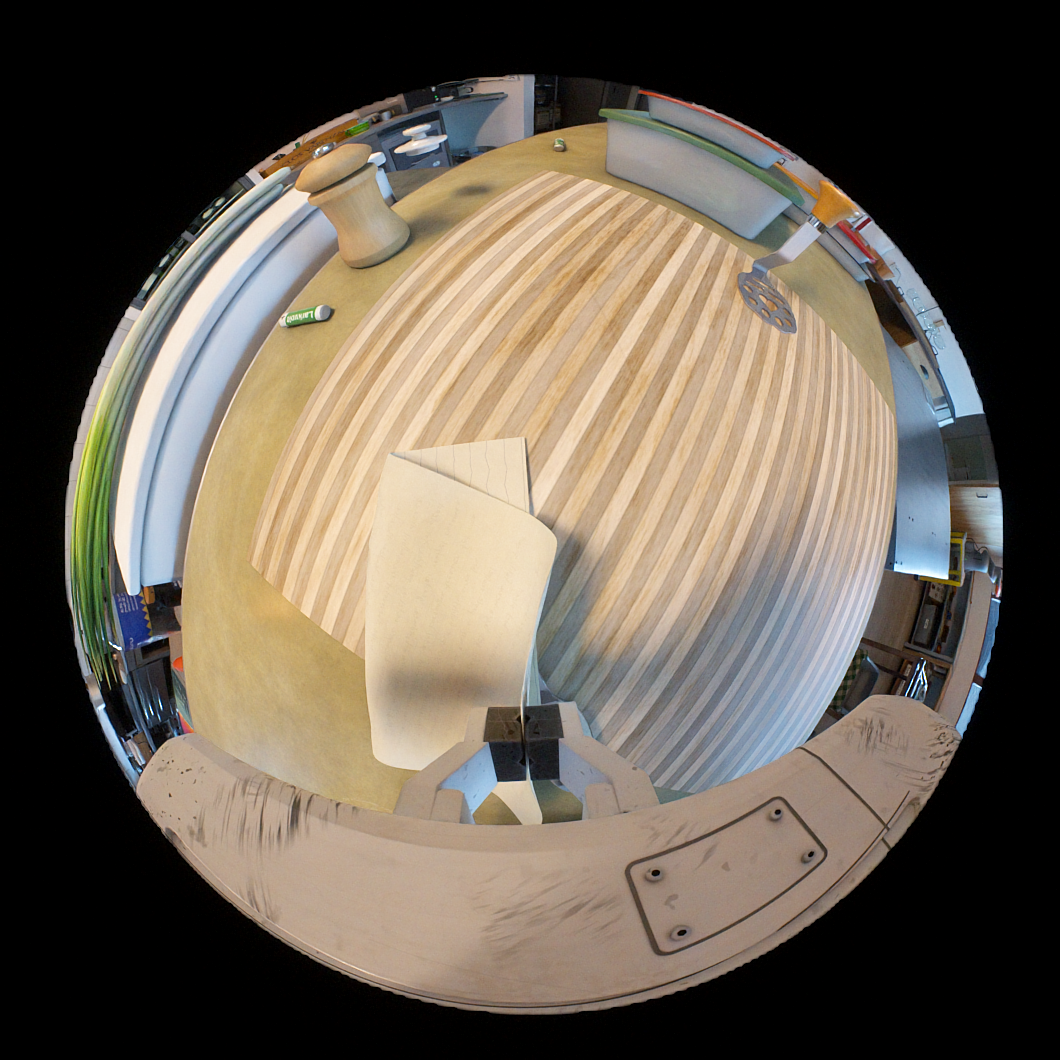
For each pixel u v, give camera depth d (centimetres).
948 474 73.1
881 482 13.4
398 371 13.0
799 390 13.1
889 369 12.9
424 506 11.9
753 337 13.0
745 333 12.9
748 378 13.1
